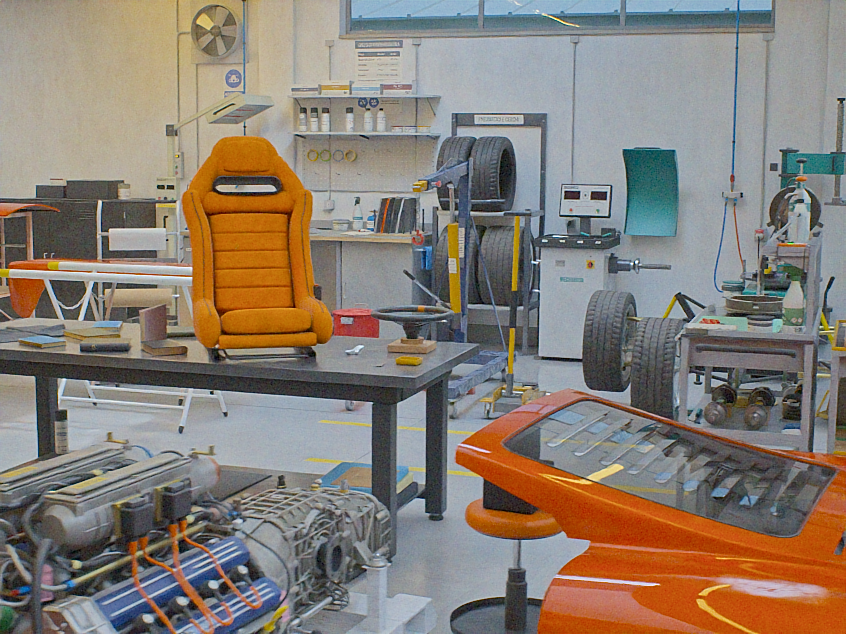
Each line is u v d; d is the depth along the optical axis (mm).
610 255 9675
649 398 7126
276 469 6594
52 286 11332
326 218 11081
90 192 11234
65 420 6254
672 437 4632
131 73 11496
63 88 11732
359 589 4843
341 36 10814
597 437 7360
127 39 11467
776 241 5517
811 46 9677
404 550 5310
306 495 3505
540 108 10384
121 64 11516
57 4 11646
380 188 10894
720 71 9909
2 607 2367
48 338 5617
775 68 9779
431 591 4828
